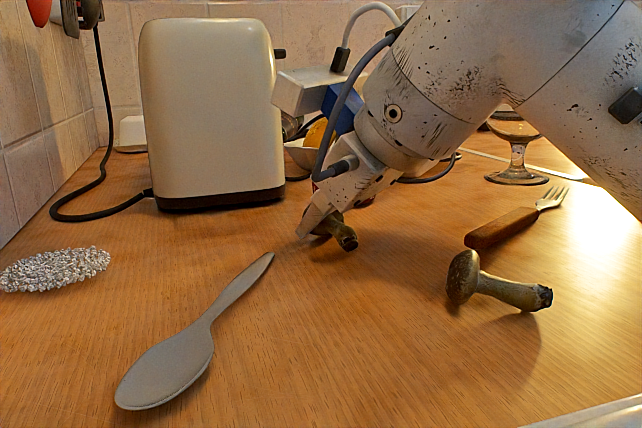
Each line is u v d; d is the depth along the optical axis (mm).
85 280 347
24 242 432
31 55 572
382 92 304
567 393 211
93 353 255
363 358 242
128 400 205
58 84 691
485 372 228
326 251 384
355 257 370
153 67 448
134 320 288
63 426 203
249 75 470
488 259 357
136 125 888
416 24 285
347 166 316
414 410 204
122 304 308
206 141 473
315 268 352
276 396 216
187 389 223
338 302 300
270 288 323
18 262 359
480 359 238
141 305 306
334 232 385
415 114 294
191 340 249
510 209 474
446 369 231
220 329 274
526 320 272
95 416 208
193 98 460
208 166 480
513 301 277
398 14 1066
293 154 667
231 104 471
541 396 210
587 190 532
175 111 459
